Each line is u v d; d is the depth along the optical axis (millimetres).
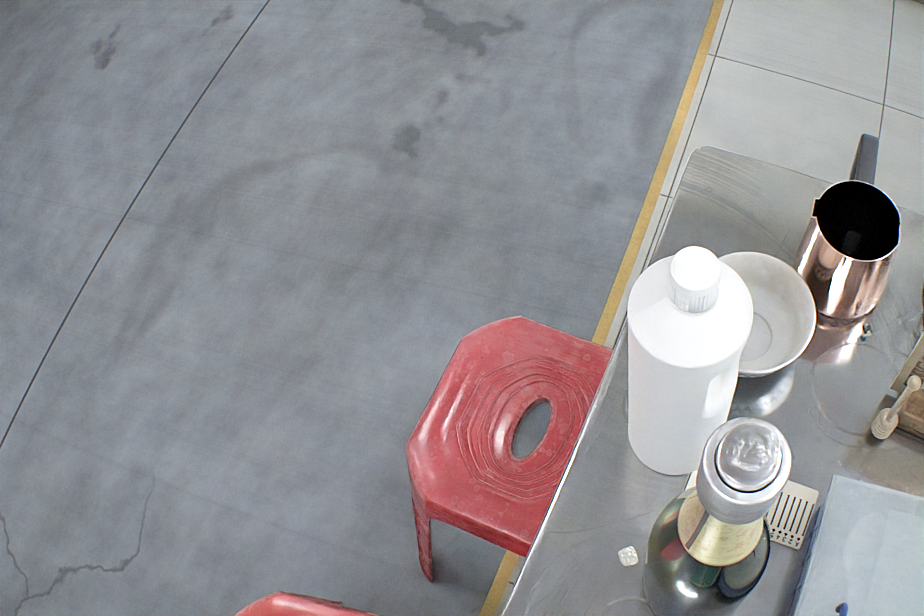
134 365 1782
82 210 2006
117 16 2332
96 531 1625
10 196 2084
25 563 1614
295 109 2021
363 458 1609
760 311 789
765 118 1800
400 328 1717
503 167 1847
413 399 1646
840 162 1722
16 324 1891
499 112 1915
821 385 758
